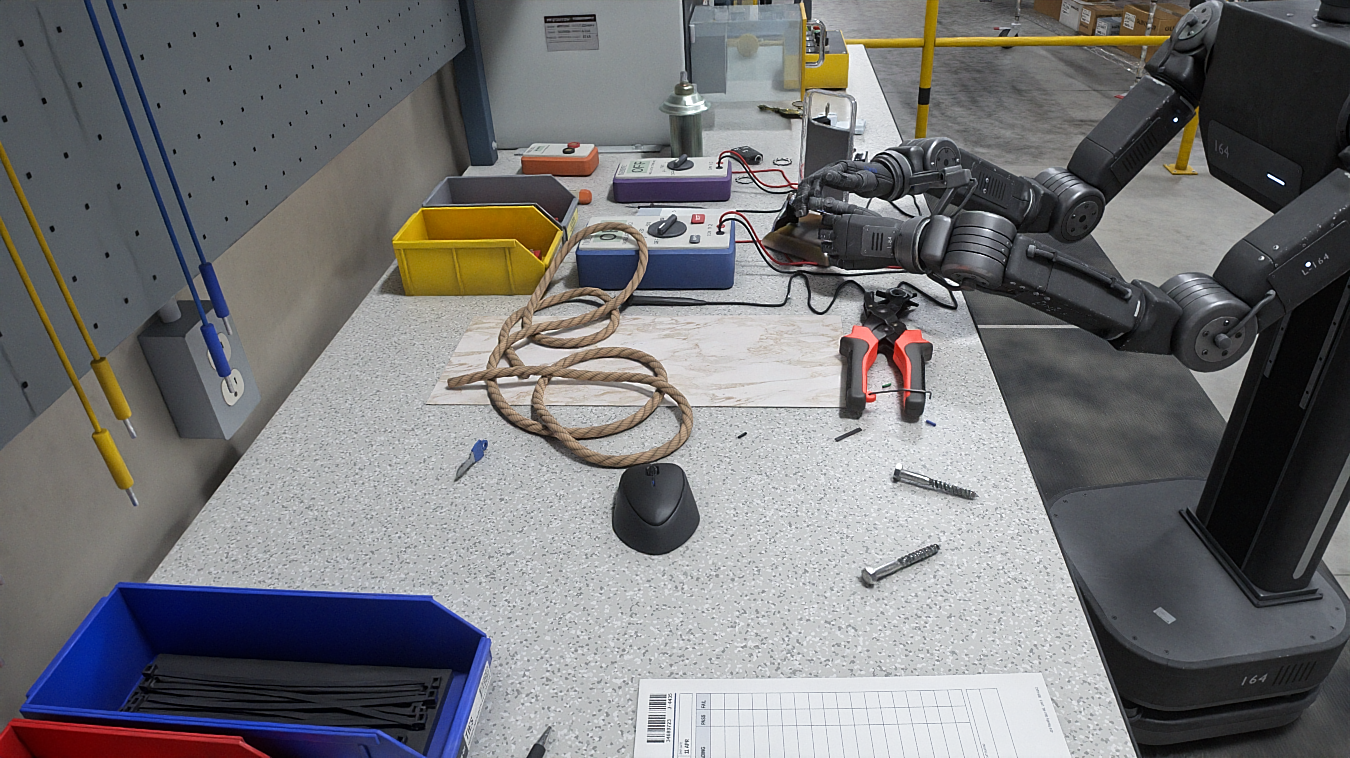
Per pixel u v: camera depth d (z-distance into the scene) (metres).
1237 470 1.480
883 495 0.768
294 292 1.014
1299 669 1.385
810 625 0.652
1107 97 4.684
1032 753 0.554
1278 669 1.378
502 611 0.677
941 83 5.011
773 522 0.746
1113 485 1.721
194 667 0.626
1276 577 1.427
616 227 1.093
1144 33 4.319
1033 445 2.230
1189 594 1.478
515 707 0.603
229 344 0.807
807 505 0.762
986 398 0.881
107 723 0.519
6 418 0.543
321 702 0.591
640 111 1.528
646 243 1.072
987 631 0.639
